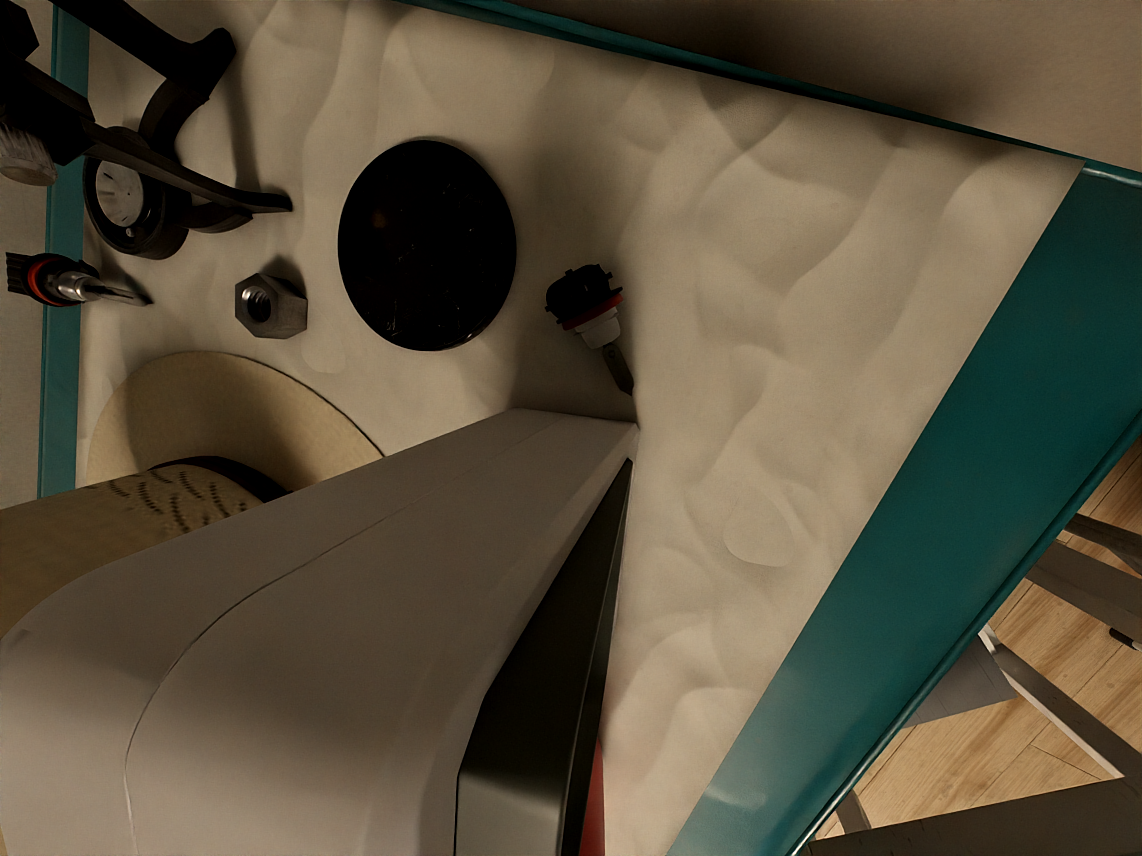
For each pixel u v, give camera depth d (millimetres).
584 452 99
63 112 125
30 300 292
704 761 182
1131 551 388
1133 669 677
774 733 176
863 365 141
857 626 160
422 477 69
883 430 143
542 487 70
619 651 184
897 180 130
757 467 156
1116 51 190
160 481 191
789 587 160
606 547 66
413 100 166
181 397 226
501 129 159
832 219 136
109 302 230
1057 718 493
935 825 241
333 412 201
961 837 231
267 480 213
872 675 162
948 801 789
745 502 159
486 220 160
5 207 265
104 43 201
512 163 160
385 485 64
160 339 225
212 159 196
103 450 251
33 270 194
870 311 138
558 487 71
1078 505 141
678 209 148
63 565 141
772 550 159
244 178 193
